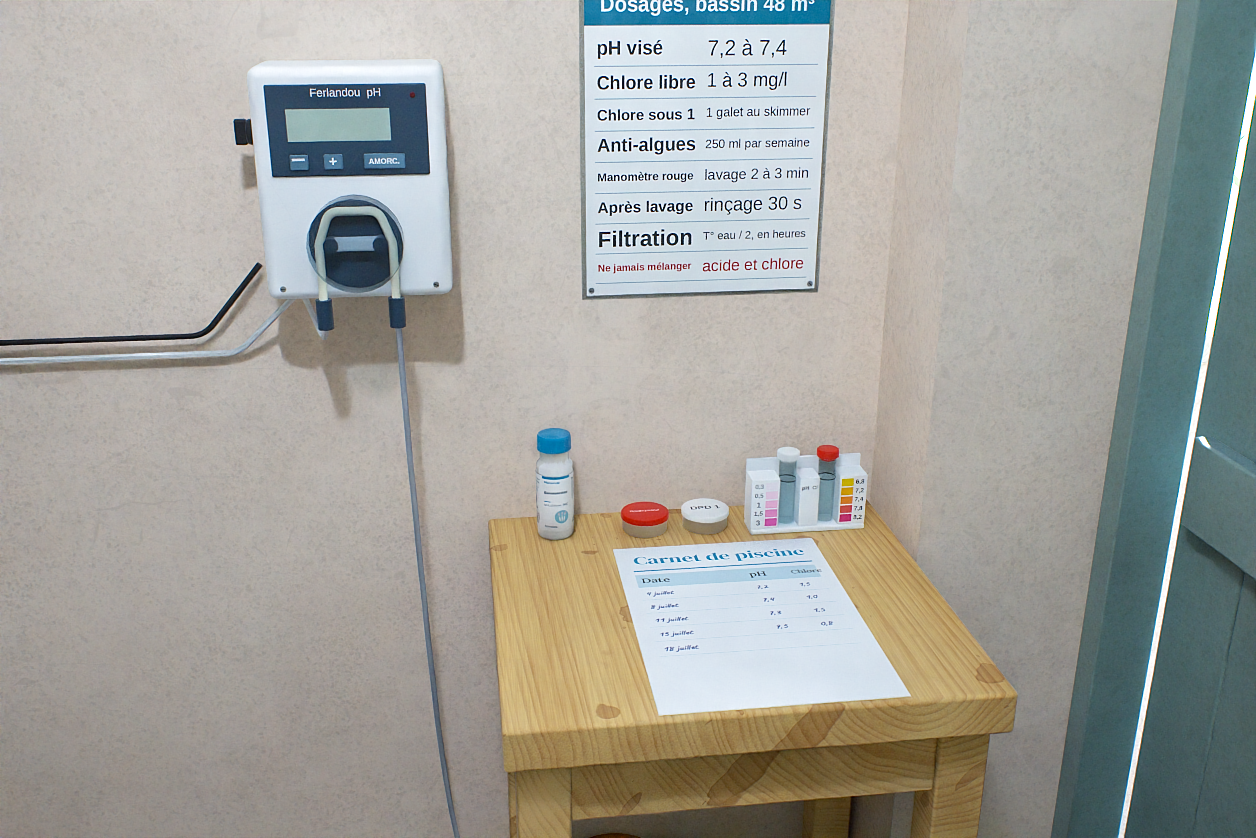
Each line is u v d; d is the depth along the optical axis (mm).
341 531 1312
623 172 1214
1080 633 1301
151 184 1163
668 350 1289
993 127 1096
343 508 1303
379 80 1076
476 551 1341
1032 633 1293
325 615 1344
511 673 1036
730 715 981
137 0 1106
